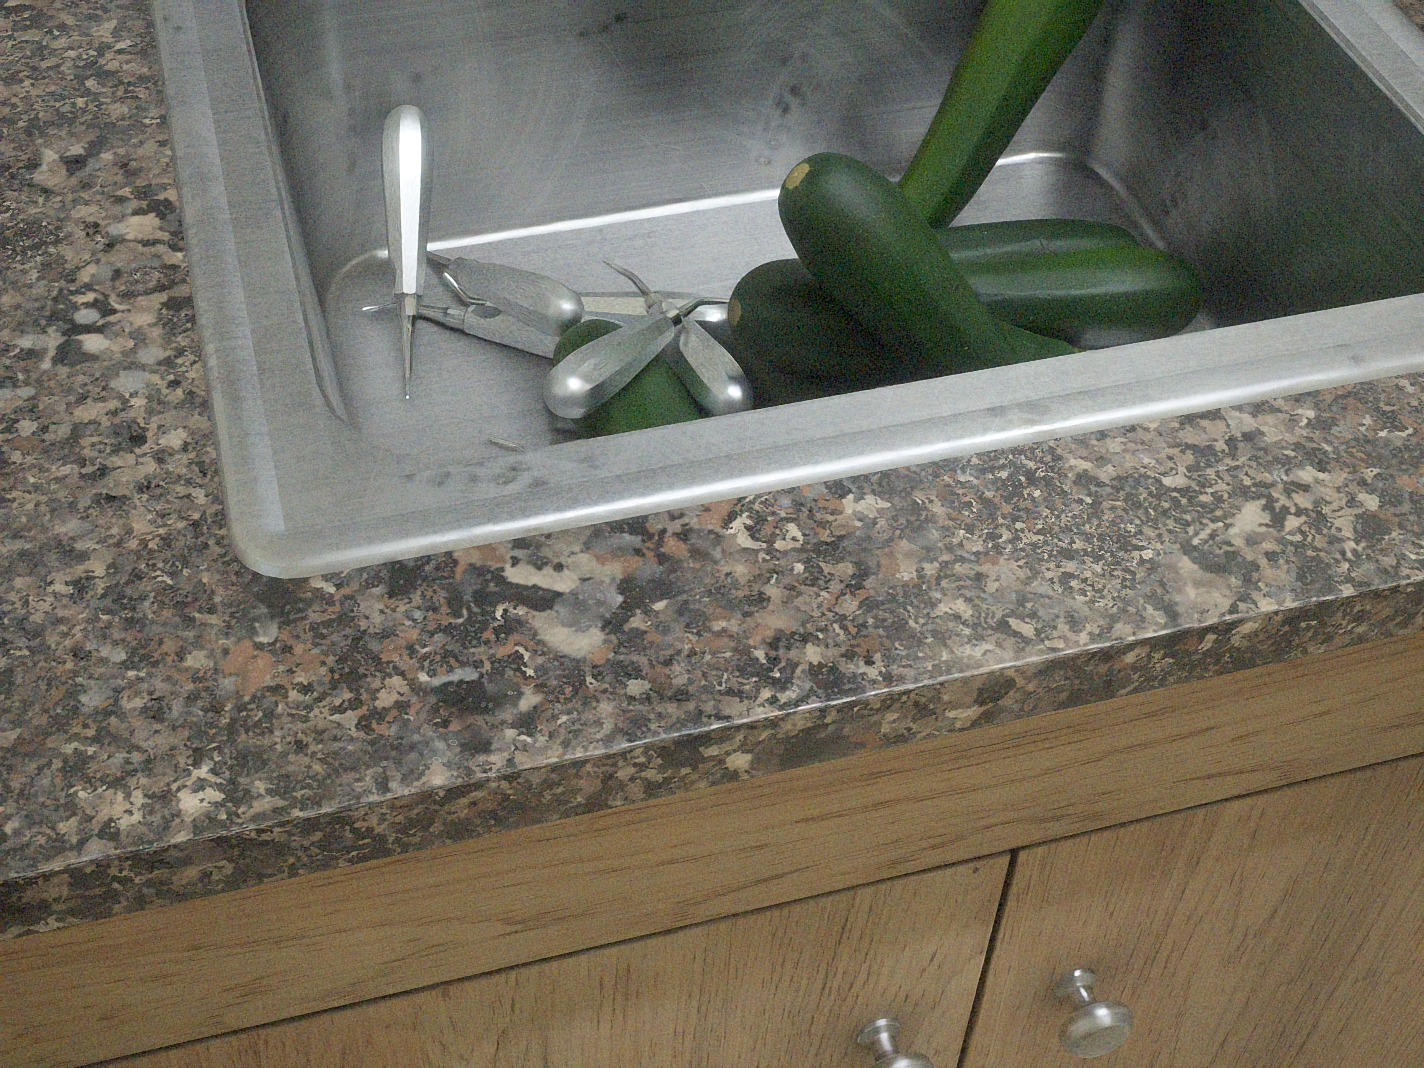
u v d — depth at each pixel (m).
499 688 0.555
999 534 0.605
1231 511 0.615
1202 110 0.932
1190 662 0.594
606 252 0.973
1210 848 0.775
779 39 0.952
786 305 0.795
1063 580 0.592
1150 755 0.707
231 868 0.530
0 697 0.548
